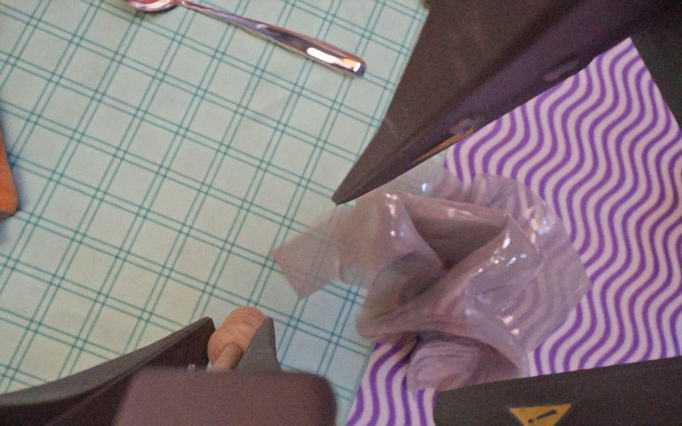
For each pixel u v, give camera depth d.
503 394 0.096
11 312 0.303
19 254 0.308
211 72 0.339
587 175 0.366
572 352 0.346
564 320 0.349
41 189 0.315
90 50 0.330
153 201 0.323
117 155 0.324
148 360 0.096
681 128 0.080
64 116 0.323
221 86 0.339
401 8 0.363
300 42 0.336
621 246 0.362
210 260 0.322
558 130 0.368
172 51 0.337
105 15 0.335
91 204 0.318
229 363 0.120
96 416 0.076
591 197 0.364
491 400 0.095
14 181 0.314
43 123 0.320
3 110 0.318
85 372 0.086
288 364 0.320
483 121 0.084
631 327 0.354
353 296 0.331
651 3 0.057
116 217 0.319
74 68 0.328
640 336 0.354
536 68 0.054
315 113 0.345
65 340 0.305
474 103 0.056
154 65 0.335
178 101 0.333
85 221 0.316
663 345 0.356
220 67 0.340
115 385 0.082
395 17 0.362
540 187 0.360
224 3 0.347
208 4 0.345
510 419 0.086
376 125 0.349
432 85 0.054
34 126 0.319
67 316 0.307
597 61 0.379
